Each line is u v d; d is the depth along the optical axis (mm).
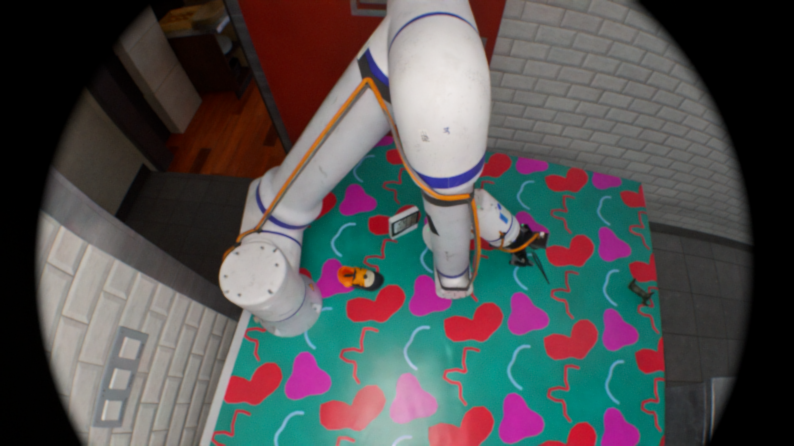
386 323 934
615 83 1174
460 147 354
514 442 807
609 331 919
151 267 692
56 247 450
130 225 2094
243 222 774
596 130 1416
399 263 1008
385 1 1047
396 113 351
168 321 779
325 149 545
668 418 1003
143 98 2063
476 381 870
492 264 1006
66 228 463
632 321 929
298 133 1488
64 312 478
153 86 2011
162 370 768
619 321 930
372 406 846
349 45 1043
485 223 796
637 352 892
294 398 854
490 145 1636
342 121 492
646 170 1575
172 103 2238
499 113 1440
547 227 1058
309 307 886
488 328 927
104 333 580
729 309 1827
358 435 818
